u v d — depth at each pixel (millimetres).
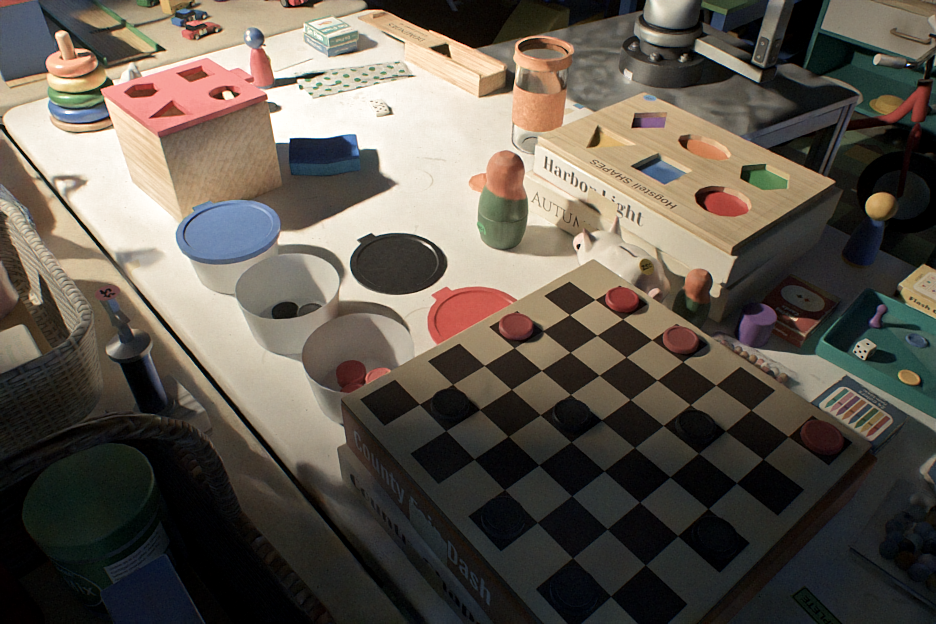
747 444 565
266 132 963
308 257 816
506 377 612
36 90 1226
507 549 494
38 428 667
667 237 837
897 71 2944
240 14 1502
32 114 1164
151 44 1353
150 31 1424
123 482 498
